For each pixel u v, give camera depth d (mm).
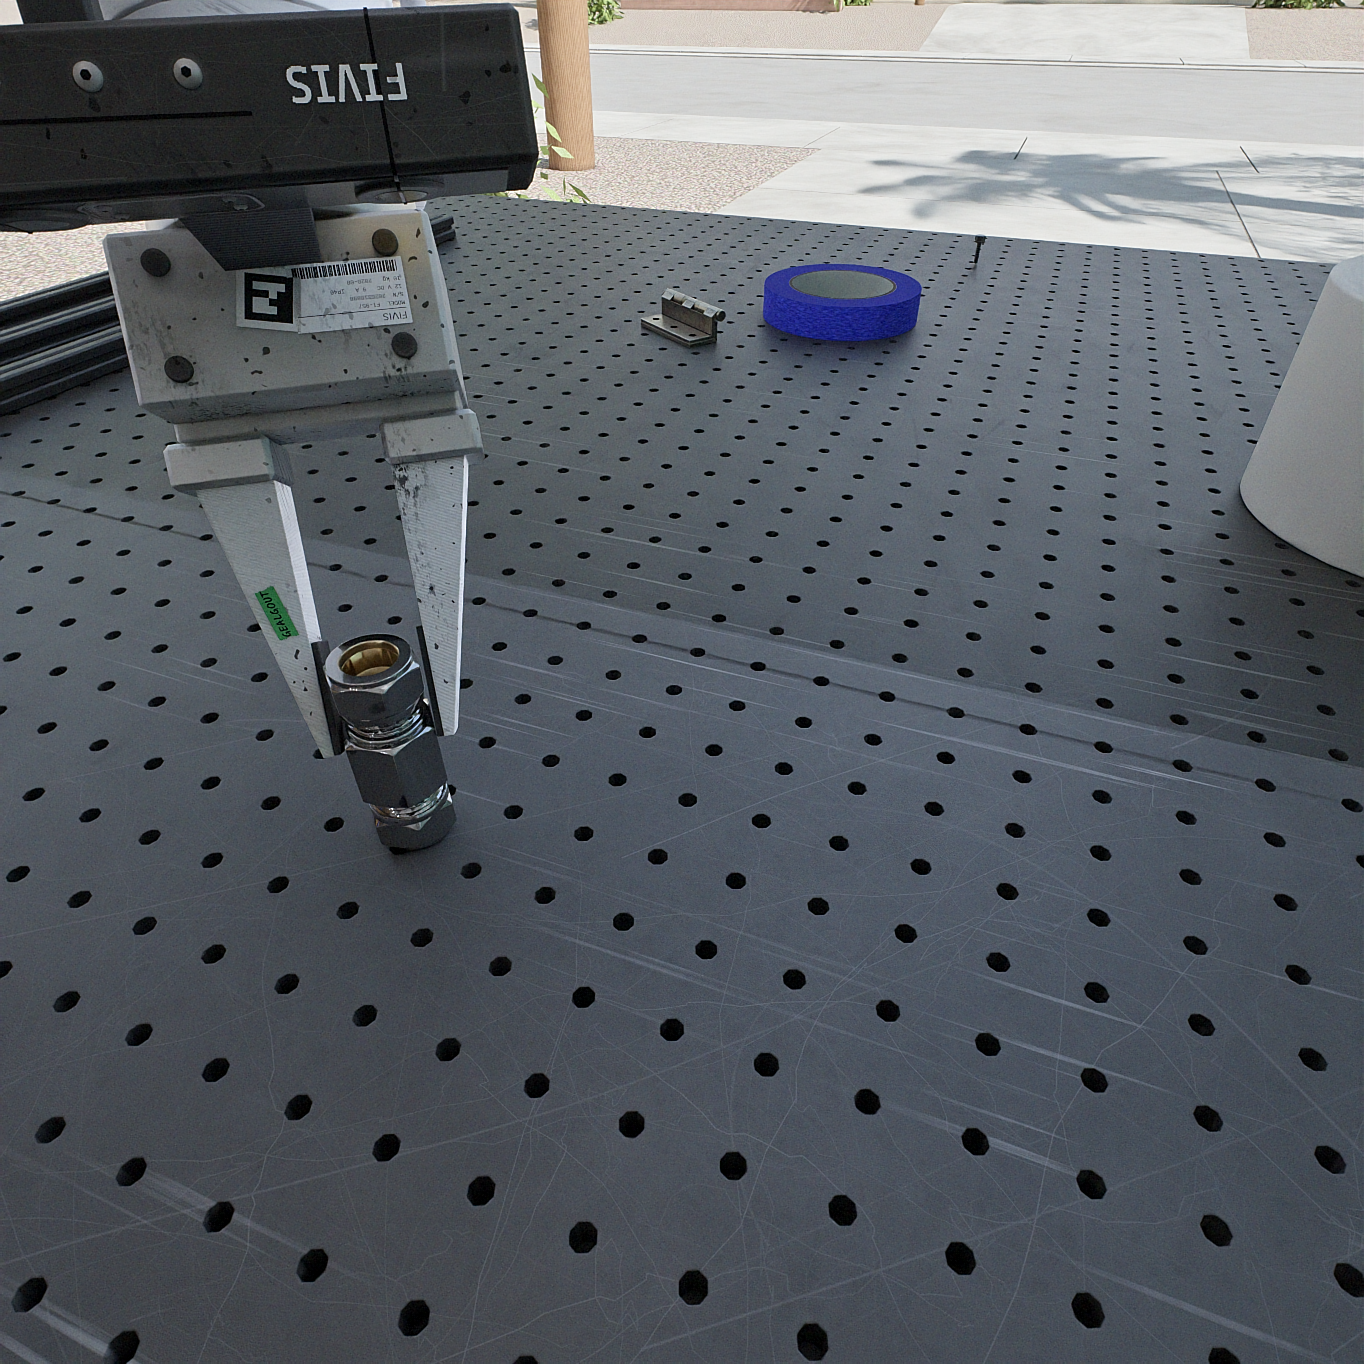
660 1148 199
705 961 237
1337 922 246
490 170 170
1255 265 799
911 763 296
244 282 208
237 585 383
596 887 256
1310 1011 225
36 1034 221
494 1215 188
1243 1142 200
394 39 157
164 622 361
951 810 279
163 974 234
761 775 292
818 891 255
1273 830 273
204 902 252
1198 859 264
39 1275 180
